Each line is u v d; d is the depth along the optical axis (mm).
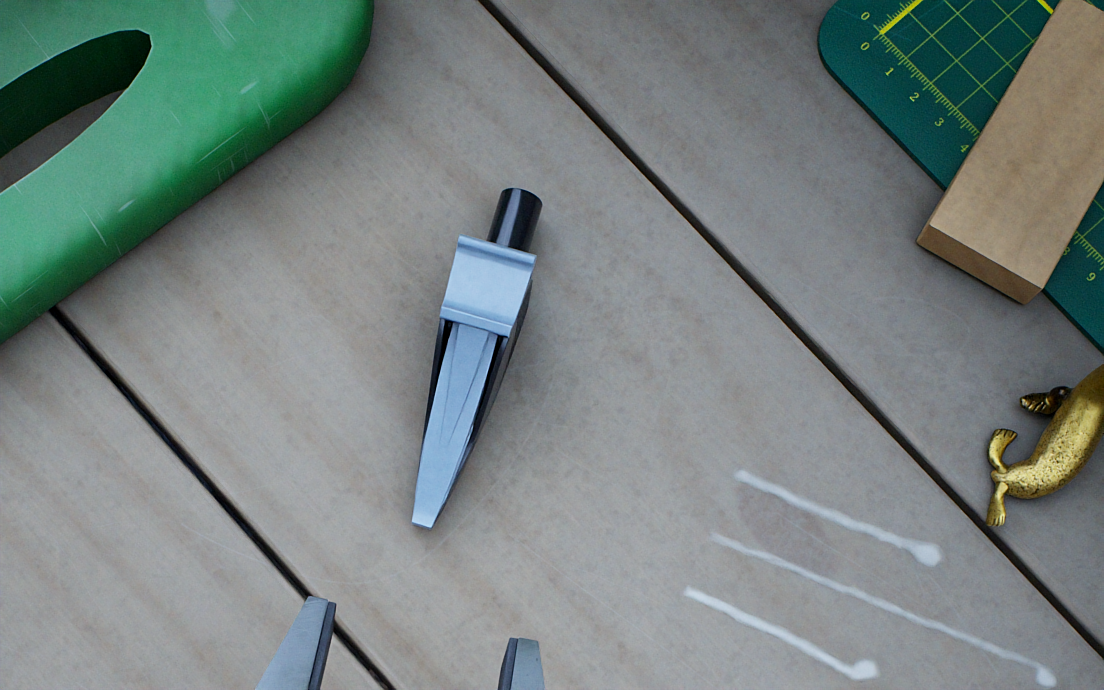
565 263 433
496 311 393
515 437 427
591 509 424
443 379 403
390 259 433
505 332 391
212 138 411
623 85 439
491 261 393
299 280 433
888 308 430
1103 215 431
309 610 354
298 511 425
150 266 434
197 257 434
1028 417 426
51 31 413
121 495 426
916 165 436
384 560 423
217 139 412
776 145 437
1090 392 406
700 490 424
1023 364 428
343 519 424
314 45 412
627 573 422
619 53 440
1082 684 417
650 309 431
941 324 430
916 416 427
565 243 434
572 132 438
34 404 429
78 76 425
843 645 419
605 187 436
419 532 424
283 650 347
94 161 408
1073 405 410
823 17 441
